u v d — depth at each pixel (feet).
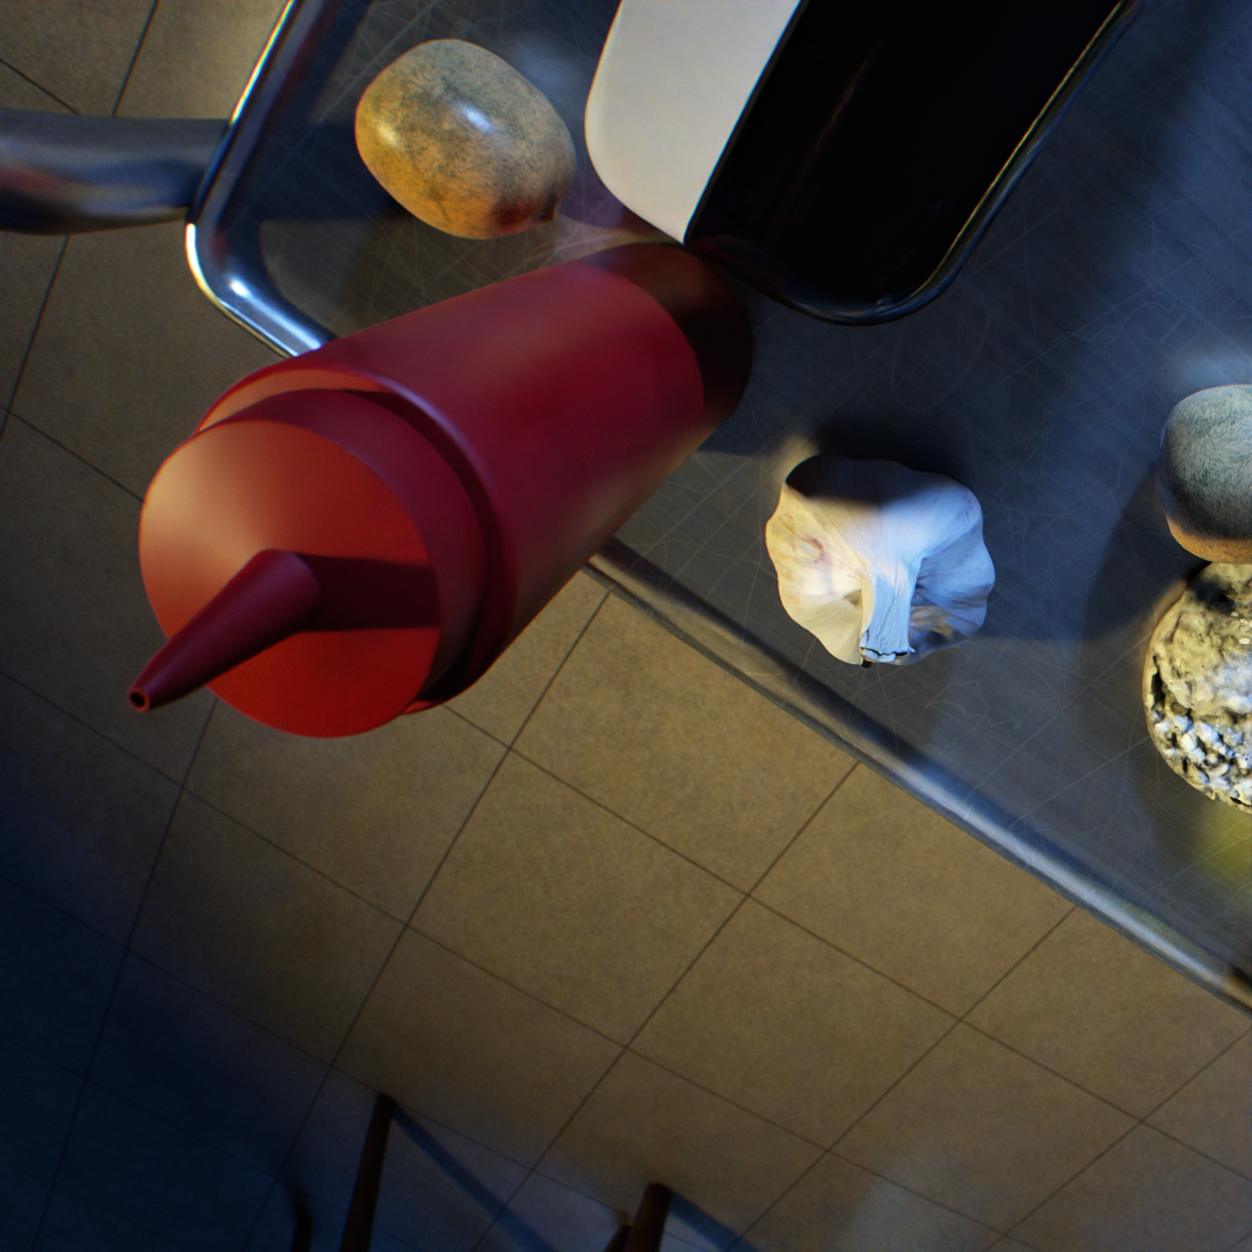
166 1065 4.535
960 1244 5.848
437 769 3.994
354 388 0.431
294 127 0.750
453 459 0.456
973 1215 5.733
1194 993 5.110
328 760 3.894
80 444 3.097
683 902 4.477
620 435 0.619
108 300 2.891
